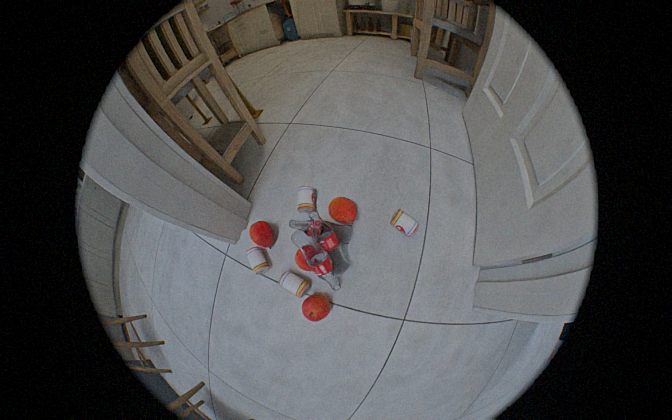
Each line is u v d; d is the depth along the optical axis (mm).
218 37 1049
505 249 246
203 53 178
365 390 279
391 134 570
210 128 762
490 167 370
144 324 324
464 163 502
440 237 426
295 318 389
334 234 387
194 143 312
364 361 325
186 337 348
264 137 602
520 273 190
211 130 749
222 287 431
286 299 410
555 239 87
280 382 302
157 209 191
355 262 431
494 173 346
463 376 225
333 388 291
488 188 375
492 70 243
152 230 559
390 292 393
